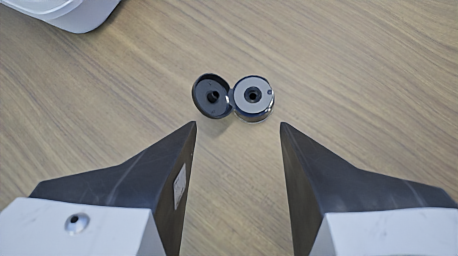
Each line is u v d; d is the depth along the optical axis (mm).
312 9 218
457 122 182
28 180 204
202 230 182
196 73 214
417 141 182
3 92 231
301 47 210
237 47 216
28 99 225
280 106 199
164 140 95
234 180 188
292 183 89
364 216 55
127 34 230
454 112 184
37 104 222
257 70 209
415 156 179
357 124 190
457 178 172
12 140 216
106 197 63
